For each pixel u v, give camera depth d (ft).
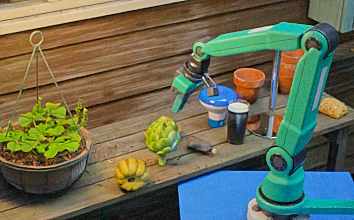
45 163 6.743
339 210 6.698
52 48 7.662
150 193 9.250
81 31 7.738
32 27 7.275
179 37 8.504
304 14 9.471
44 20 7.317
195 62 6.710
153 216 9.449
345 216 7.070
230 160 7.674
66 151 6.926
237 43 6.336
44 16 7.323
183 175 7.383
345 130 8.647
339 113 8.513
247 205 7.162
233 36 6.372
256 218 6.728
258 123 8.326
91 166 7.443
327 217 7.044
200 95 8.101
